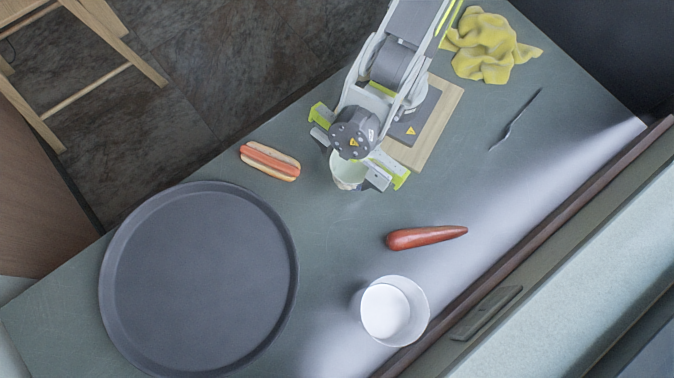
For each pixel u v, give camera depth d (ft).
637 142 2.657
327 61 6.407
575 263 1.777
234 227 2.591
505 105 2.916
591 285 1.751
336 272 2.566
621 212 1.849
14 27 5.727
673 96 3.728
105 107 6.140
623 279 1.759
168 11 6.649
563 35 3.232
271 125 2.853
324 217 2.667
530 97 2.936
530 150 2.817
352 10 6.689
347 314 2.494
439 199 2.710
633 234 1.817
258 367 2.403
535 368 1.654
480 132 2.853
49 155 5.640
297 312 2.494
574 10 3.028
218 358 2.370
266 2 6.718
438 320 2.372
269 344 2.336
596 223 2.015
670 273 1.769
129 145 5.967
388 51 1.655
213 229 2.586
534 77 2.984
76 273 2.549
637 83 2.985
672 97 3.720
